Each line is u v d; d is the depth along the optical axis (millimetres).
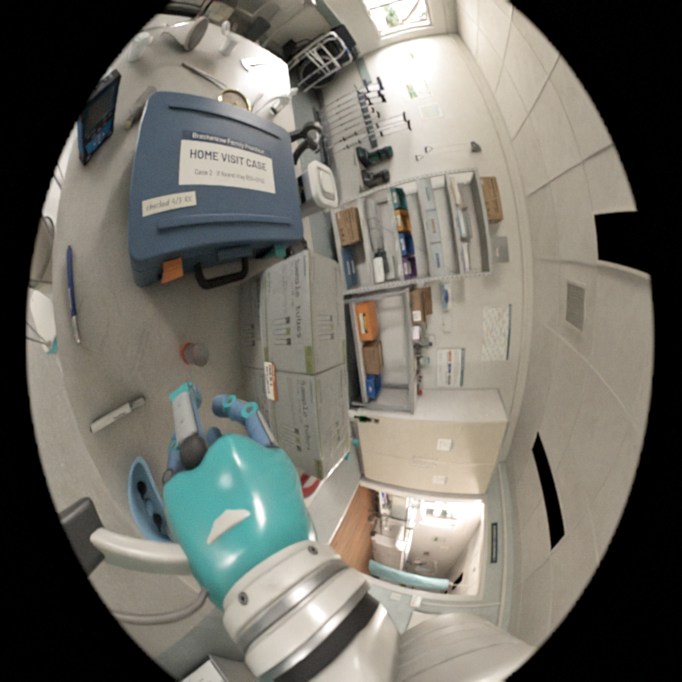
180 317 254
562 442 627
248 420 117
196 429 66
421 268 2047
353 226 1965
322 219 2021
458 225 1399
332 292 312
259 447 75
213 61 154
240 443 68
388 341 2529
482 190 1175
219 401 135
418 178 1432
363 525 2925
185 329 263
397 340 2457
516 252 1351
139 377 176
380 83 1321
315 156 1885
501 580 626
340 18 661
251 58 254
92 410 79
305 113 1663
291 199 351
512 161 1016
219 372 327
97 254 86
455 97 1074
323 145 2014
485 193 1167
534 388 1336
